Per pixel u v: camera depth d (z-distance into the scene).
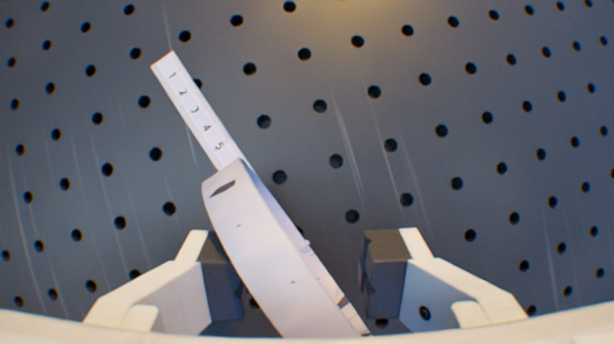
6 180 0.150
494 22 0.165
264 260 0.075
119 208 0.152
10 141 0.151
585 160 0.163
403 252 0.082
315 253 0.155
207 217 0.154
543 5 0.168
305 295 0.072
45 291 0.148
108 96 0.155
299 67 0.159
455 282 0.069
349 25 0.162
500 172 0.167
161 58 0.157
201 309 0.080
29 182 0.151
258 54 0.159
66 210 0.151
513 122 0.162
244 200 0.083
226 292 0.082
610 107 0.166
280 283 0.073
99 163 0.153
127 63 0.156
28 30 0.155
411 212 0.158
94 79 0.155
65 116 0.154
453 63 0.163
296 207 0.156
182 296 0.074
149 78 0.156
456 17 0.164
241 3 0.160
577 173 0.163
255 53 0.159
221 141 0.156
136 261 0.151
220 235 0.080
